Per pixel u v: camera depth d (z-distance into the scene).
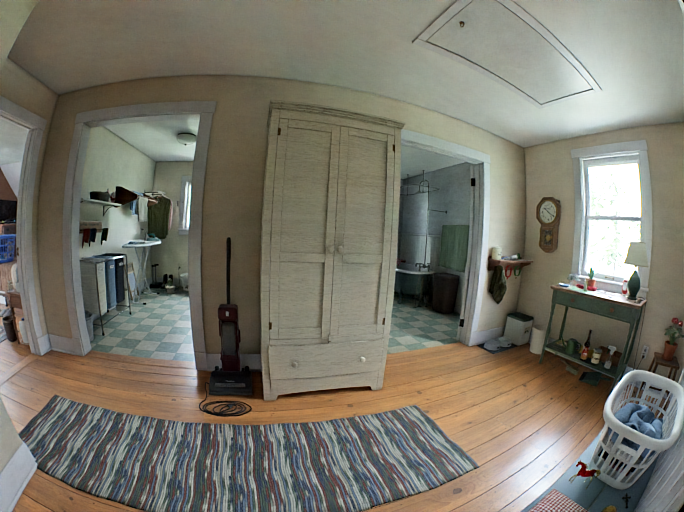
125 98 1.547
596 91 1.063
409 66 1.602
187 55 1.405
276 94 1.899
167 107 1.655
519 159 2.672
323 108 1.547
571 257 2.122
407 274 4.337
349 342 1.760
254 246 1.980
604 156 1.612
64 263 1.512
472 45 1.189
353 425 1.440
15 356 1.081
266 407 1.575
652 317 1.096
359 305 1.768
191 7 0.929
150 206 4.155
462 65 1.447
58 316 1.521
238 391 1.652
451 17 0.986
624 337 1.378
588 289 1.701
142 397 1.377
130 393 1.374
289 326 1.656
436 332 3.122
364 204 1.712
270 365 1.629
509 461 0.957
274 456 1.129
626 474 0.237
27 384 0.903
